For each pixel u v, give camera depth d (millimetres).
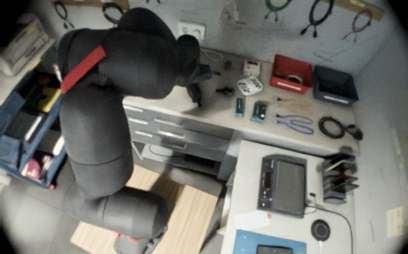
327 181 874
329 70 1072
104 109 272
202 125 1015
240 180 897
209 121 942
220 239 1478
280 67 1139
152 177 828
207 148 1239
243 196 862
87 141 275
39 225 1403
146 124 1147
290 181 857
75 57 290
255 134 974
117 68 288
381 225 677
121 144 316
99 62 287
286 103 1011
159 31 370
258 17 954
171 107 950
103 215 401
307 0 823
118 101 296
